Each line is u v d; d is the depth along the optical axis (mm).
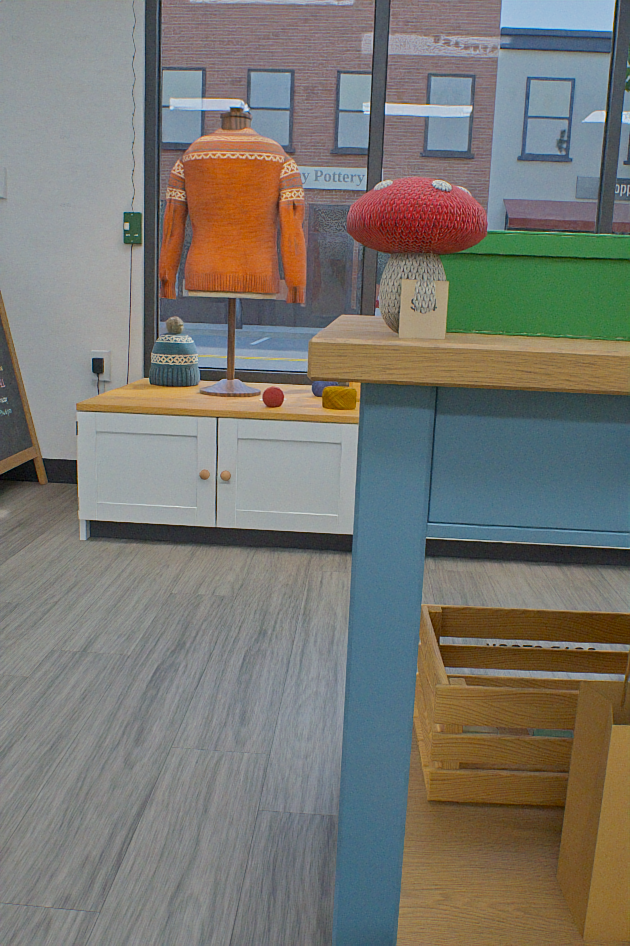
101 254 3337
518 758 1090
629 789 839
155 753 1505
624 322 799
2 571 2423
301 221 2864
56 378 3449
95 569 2474
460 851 1016
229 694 1739
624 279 792
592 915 869
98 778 1419
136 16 3149
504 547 2713
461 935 878
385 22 3132
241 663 1888
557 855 1013
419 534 692
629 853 854
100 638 1990
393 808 743
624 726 825
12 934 1062
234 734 1582
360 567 700
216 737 1568
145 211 3326
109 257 3337
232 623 2114
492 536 698
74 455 3509
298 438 2624
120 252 3330
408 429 675
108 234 3319
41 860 1206
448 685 1079
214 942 1066
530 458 683
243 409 2651
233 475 2660
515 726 1081
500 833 1053
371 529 693
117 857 1221
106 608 2178
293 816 1338
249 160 2769
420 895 937
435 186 648
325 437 2618
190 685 1772
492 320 817
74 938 1061
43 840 1251
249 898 1149
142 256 3344
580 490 686
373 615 708
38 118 3246
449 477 691
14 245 3351
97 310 3382
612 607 2324
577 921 894
